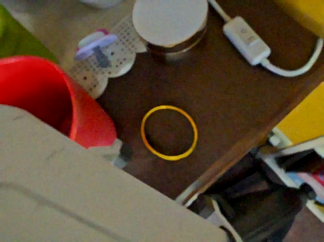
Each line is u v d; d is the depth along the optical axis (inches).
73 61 10.70
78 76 10.46
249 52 8.75
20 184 2.43
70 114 9.78
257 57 8.65
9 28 7.73
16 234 2.13
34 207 2.42
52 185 2.70
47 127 3.59
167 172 8.83
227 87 9.12
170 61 9.03
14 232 2.13
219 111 8.97
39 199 2.51
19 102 7.82
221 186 37.42
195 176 8.61
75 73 10.53
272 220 17.09
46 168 2.85
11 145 2.77
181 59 8.93
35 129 3.31
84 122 6.15
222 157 8.60
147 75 9.89
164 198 4.20
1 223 2.14
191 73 9.53
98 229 2.72
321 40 8.69
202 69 9.48
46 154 3.06
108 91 10.07
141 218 3.31
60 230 2.40
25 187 2.44
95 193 3.09
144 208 3.54
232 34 9.06
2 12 7.52
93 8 10.87
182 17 7.96
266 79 8.90
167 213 3.85
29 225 2.24
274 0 10.65
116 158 5.34
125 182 3.77
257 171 36.29
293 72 8.50
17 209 2.30
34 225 2.27
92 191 3.09
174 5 8.13
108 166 3.82
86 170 3.36
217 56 9.48
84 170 3.33
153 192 4.11
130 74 10.05
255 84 8.94
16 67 6.77
